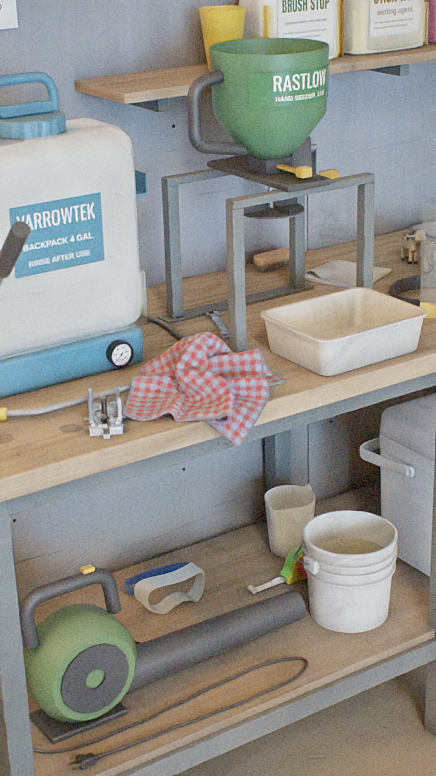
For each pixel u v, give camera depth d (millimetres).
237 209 2355
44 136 2186
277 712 2537
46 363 2300
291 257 2758
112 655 2421
